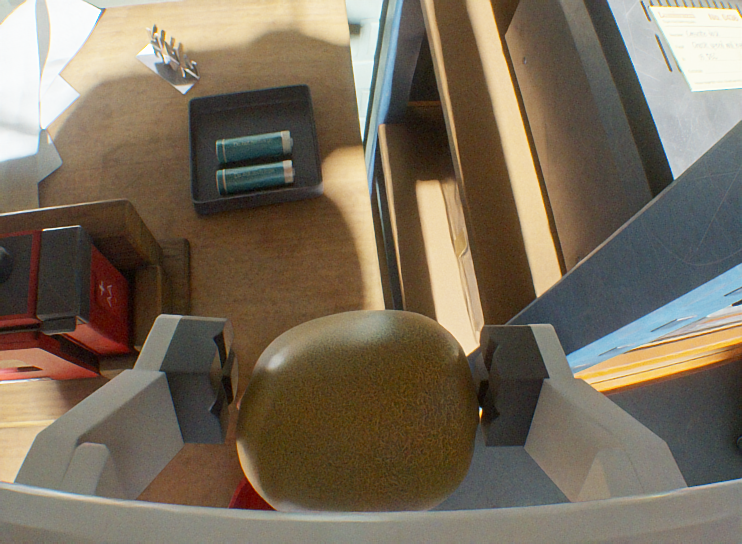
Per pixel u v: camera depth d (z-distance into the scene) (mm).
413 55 683
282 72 372
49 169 313
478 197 425
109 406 76
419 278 746
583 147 363
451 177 756
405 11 607
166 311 279
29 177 299
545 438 97
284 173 328
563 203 400
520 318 325
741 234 147
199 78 357
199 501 271
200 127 344
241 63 369
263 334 309
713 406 1280
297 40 384
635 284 204
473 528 59
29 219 230
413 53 679
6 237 199
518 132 454
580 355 258
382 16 711
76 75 341
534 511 62
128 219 243
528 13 421
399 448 85
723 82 363
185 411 91
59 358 220
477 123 449
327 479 84
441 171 810
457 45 475
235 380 107
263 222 332
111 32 358
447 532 59
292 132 356
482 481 1118
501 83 469
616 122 231
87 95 338
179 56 362
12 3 326
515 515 62
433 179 802
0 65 312
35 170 301
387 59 684
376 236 1111
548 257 419
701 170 161
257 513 59
